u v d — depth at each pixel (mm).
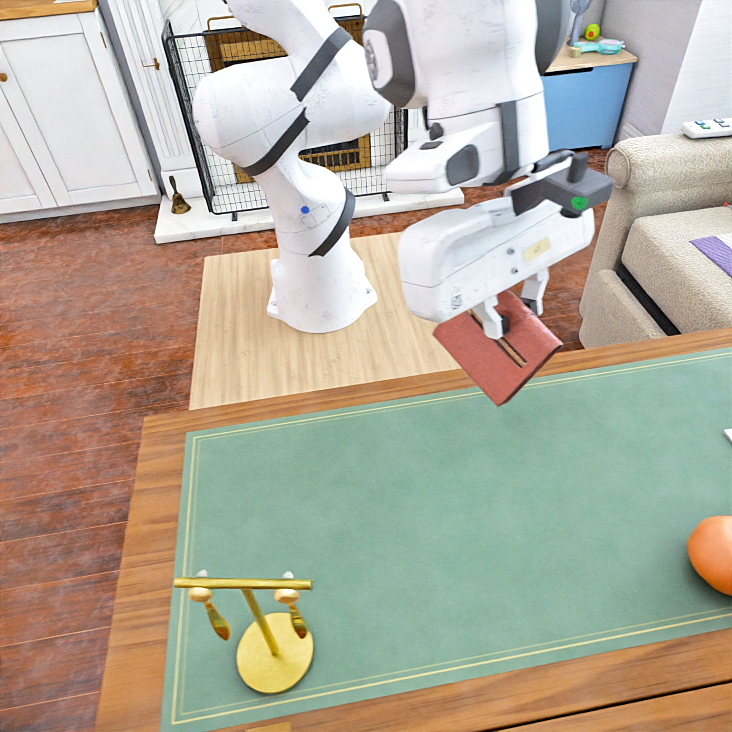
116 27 2008
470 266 452
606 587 473
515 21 381
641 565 485
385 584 485
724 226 1330
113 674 445
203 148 2370
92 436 1586
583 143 2660
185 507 550
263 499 552
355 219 2353
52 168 2311
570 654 437
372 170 2577
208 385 840
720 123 1330
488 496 541
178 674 442
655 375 641
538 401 623
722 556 440
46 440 1584
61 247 2319
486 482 552
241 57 2183
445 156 395
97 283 2120
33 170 2305
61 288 2110
